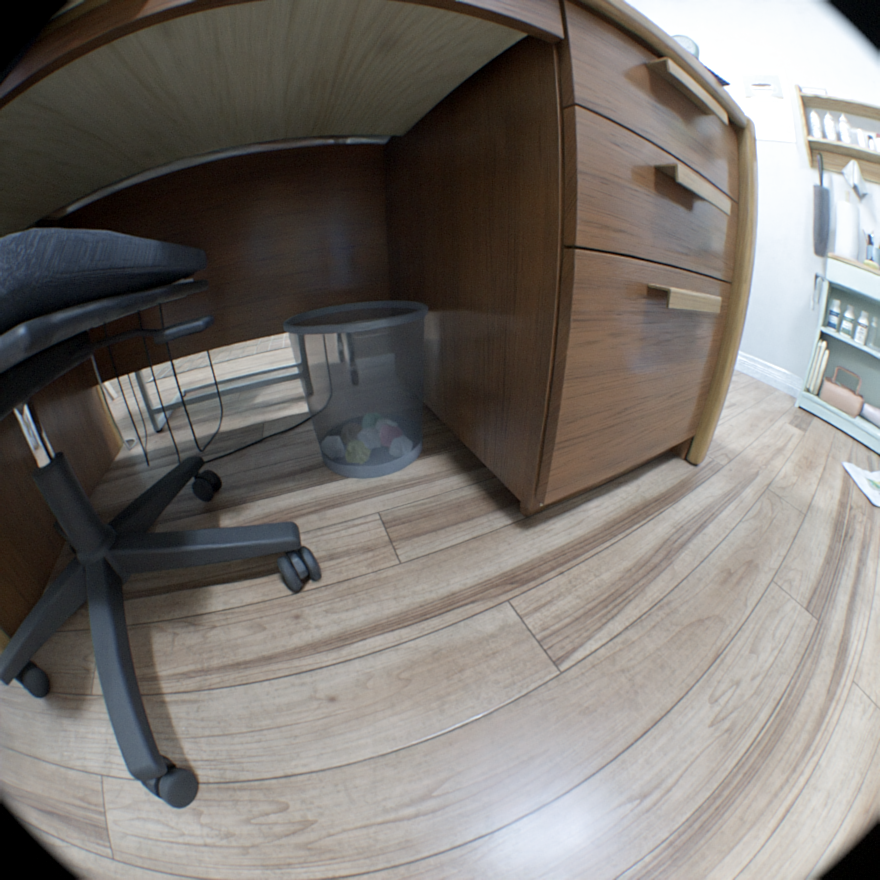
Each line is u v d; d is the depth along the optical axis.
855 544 0.326
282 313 0.751
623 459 0.479
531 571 0.426
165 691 0.229
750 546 0.405
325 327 0.450
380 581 0.416
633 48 0.171
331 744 0.227
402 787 0.194
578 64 0.175
